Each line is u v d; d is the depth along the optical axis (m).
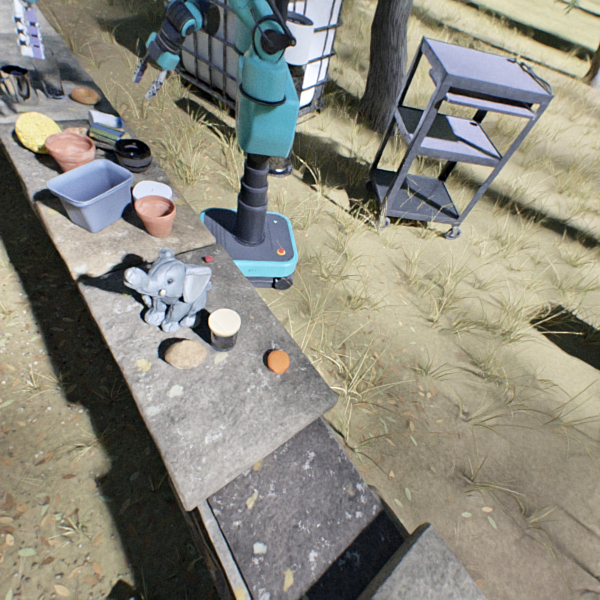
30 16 1.035
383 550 0.855
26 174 1.244
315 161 3.081
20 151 1.307
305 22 2.288
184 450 0.817
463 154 2.300
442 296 2.415
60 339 1.652
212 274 1.157
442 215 2.722
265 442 0.865
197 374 0.933
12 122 1.394
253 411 0.904
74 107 1.549
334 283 2.269
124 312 1.000
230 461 0.823
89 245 1.118
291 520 0.847
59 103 1.540
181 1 1.100
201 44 3.069
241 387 0.937
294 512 0.858
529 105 2.176
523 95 2.054
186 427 0.847
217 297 1.103
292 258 1.988
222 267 1.186
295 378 0.989
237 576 0.781
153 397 0.873
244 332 1.045
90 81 1.704
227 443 0.845
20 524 1.242
